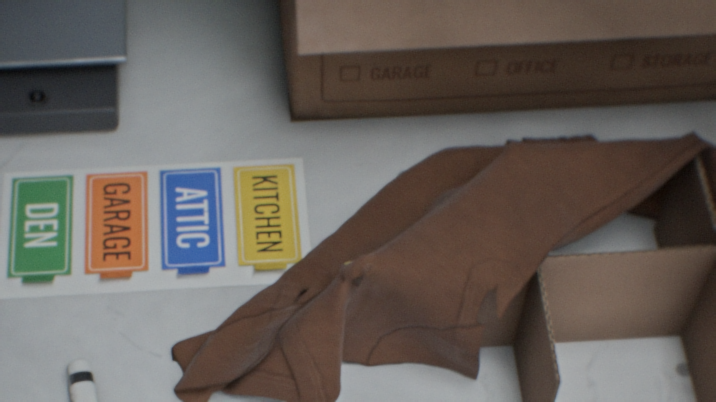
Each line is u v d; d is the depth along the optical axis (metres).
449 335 0.937
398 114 1.115
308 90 1.086
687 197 0.974
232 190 1.079
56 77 1.103
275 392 0.956
